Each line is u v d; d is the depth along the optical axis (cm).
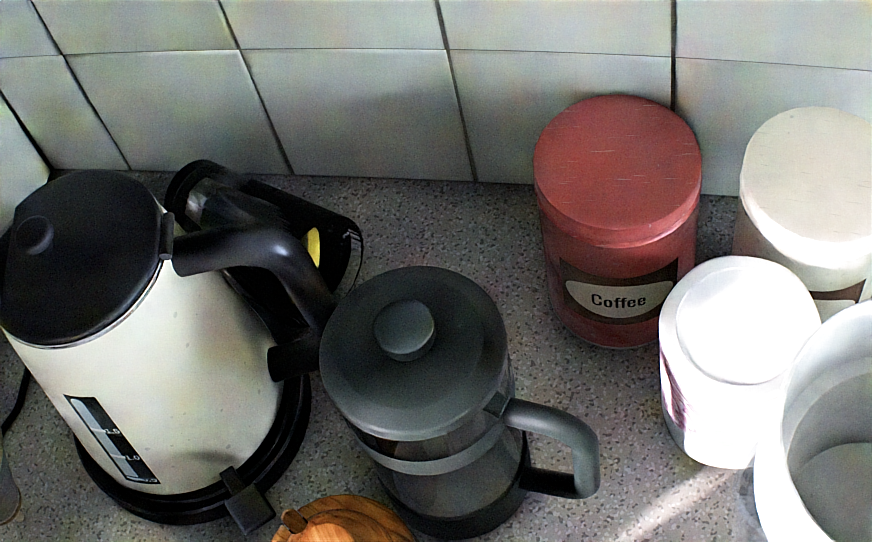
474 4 67.5
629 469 70.7
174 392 63.9
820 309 66.1
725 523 67.5
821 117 64.5
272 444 74.5
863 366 50.0
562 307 74.9
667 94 71.5
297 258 61.6
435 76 74.4
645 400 73.0
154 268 58.9
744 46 66.0
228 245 59.9
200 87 79.8
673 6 64.7
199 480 70.8
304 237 75.4
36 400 81.4
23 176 88.9
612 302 69.9
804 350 45.3
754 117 71.6
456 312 57.0
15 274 59.7
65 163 92.2
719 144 74.9
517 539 69.5
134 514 74.6
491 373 55.3
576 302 72.1
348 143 82.9
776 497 45.0
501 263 80.7
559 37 68.8
